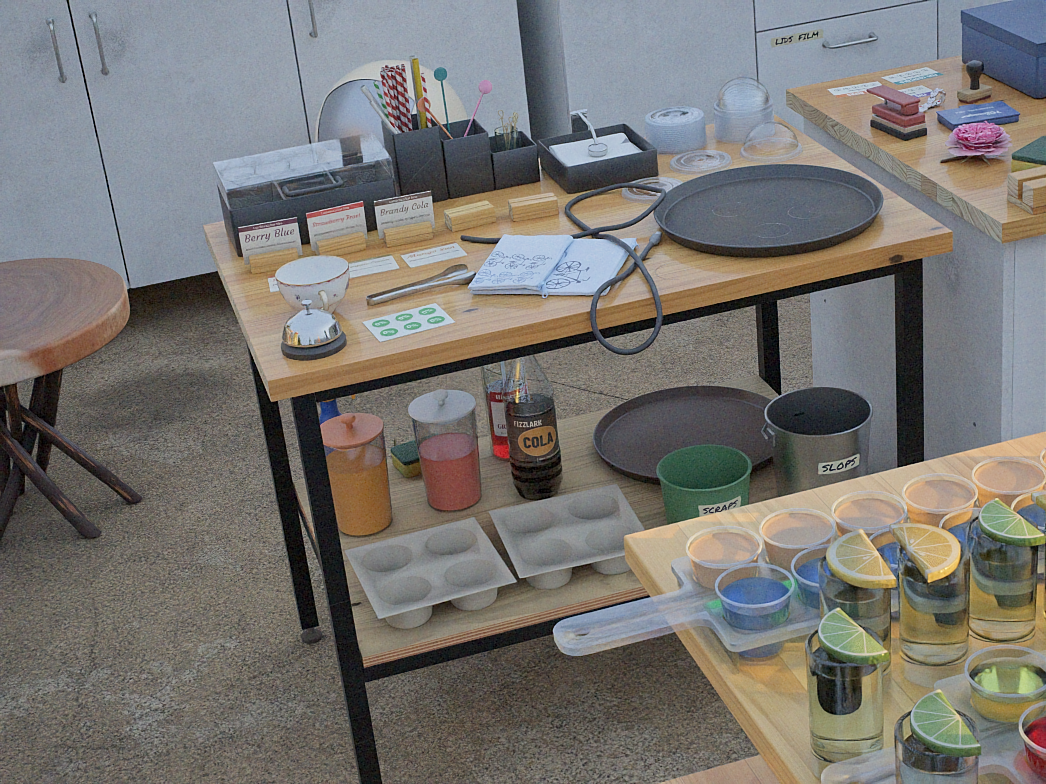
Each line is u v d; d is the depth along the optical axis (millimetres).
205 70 4180
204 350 4306
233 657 3129
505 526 2749
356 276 2590
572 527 2726
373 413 3914
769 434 2740
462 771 2785
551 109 4629
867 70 4669
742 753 2754
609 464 2952
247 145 4279
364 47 4266
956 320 2767
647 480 2901
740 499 2696
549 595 2647
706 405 3119
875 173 2929
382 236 2688
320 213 2650
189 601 3307
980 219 2580
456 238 2686
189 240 4332
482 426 3807
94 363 4304
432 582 2628
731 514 1170
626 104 4515
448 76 4353
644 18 4437
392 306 2483
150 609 3297
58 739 2968
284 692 3021
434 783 2766
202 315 4497
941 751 817
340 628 2524
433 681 3005
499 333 2378
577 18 4388
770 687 1001
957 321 2764
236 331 4387
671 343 4074
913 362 2622
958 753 814
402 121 2805
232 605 3280
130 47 4111
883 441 3135
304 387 2329
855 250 2491
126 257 4304
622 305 2414
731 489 2674
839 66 4641
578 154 2870
